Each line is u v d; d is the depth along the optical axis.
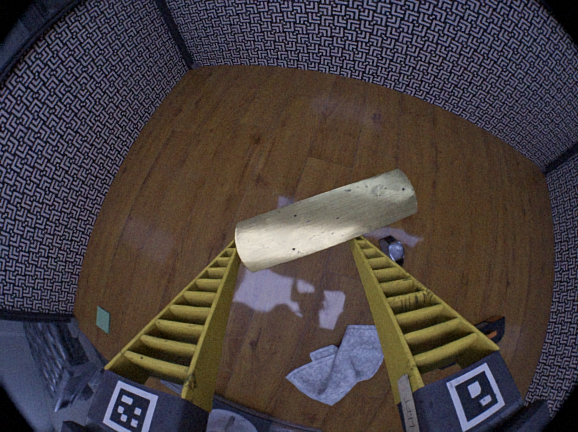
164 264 0.527
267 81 0.716
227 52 0.717
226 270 0.101
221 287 0.089
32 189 0.303
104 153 0.570
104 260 0.546
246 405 0.391
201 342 0.061
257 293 0.487
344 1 0.402
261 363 0.430
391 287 0.083
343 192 0.117
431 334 0.057
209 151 0.629
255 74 0.739
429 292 0.073
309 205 0.117
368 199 0.115
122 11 0.334
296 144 0.607
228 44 0.673
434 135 0.586
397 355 0.056
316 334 0.445
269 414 0.379
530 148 0.480
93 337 0.458
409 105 0.633
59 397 0.348
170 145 0.659
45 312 0.349
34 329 0.524
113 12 0.306
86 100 0.410
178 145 0.654
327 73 0.709
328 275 0.487
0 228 0.188
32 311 0.290
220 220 0.553
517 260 0.421
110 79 0.464
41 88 0.225
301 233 0.114
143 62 0.562
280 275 0.496
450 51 0.401
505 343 0.342
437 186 0.530
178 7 0.485
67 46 0.235
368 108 0.635
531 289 0.375
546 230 0.422
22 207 0.272
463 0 0.219
